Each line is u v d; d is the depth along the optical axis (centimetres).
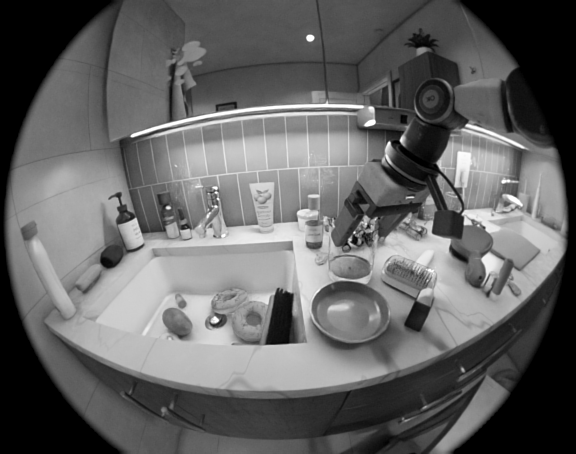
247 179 56.8
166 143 51.1
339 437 49.8
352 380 16.3
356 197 21.5
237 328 37.9
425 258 33.4
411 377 20.7
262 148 53.4
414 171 16.1
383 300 24.9
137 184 55.4
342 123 51.1
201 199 58.6
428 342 18.4
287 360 19.8
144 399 26.2
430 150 14.8
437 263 33.7
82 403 15.4
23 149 12.4
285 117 50.2
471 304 21.5
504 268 18.3
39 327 14.2
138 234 48.7
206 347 21.4
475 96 8.2
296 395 16.9
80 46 17.3
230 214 60.9
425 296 19.2
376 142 53.2
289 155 54.4
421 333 20.0
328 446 46.3
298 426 29.0
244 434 35.3
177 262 52.1
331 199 60.0
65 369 16.7
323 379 17.0
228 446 46.5
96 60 27.2
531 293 16.3
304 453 44.2
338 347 20.8
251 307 42.9
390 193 17.8
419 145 15.1
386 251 40.9
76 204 33.1
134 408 33.4
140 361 17.6
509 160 53.2
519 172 55.2
